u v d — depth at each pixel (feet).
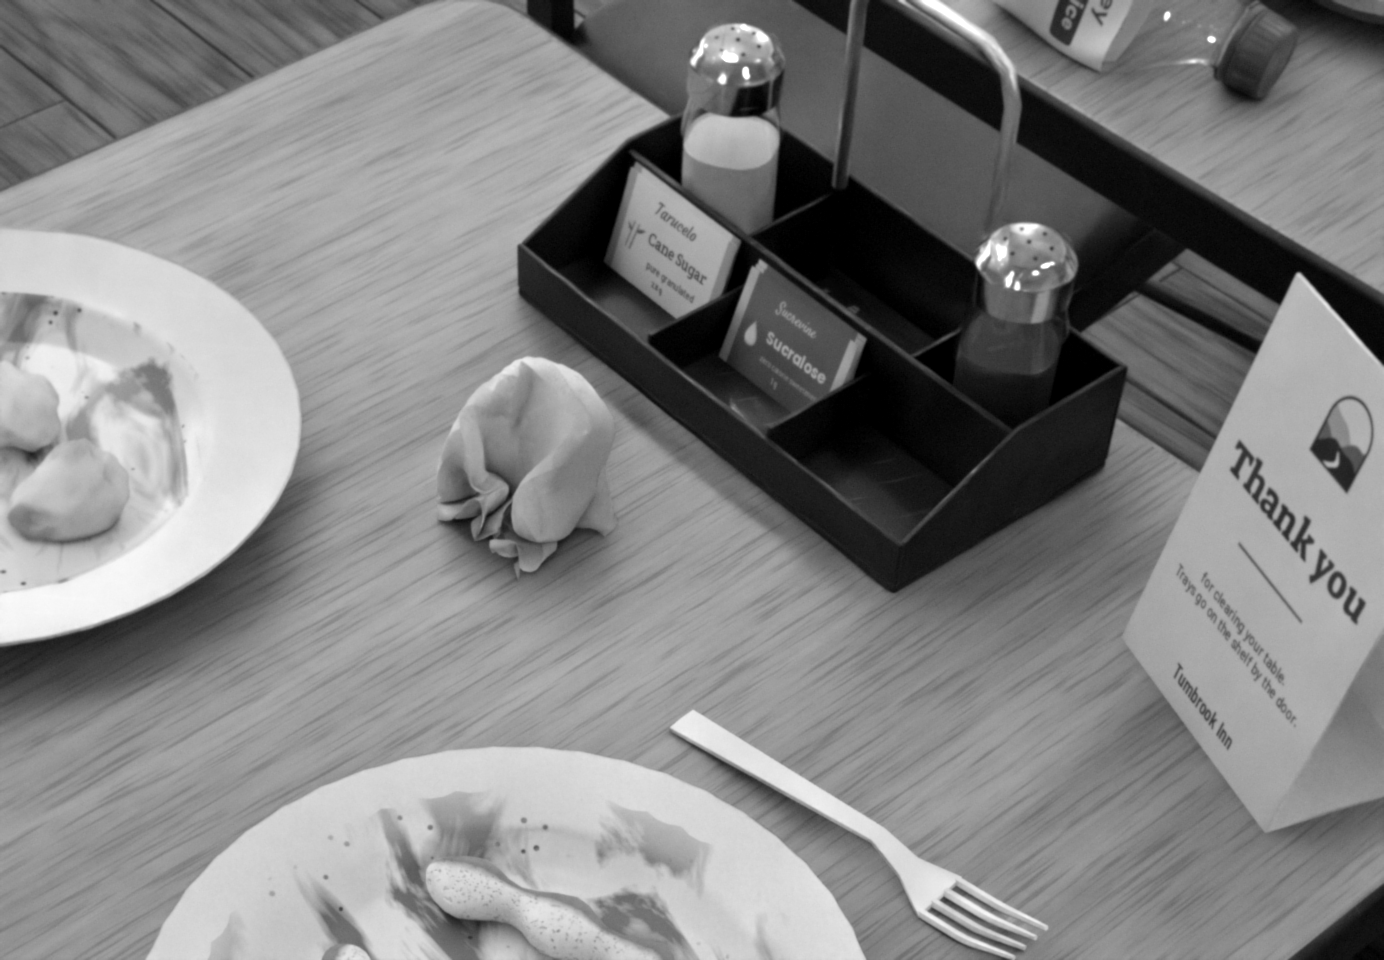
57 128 7.645
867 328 3.126
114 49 7.904
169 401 3.184
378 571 3.038
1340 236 3.510
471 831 2.743
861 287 3.387
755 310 3.227
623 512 3.119
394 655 2.952
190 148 3.537
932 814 2.828
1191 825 2.831
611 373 3.281
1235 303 7.347
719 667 2.960
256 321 3.208
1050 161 3.747
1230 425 2.784
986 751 2.891
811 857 2.782
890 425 3.182
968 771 2.871
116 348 3.231
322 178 3.509
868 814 2.825
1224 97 3.704
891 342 3.111
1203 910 2.755
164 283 3.255
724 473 3.170
